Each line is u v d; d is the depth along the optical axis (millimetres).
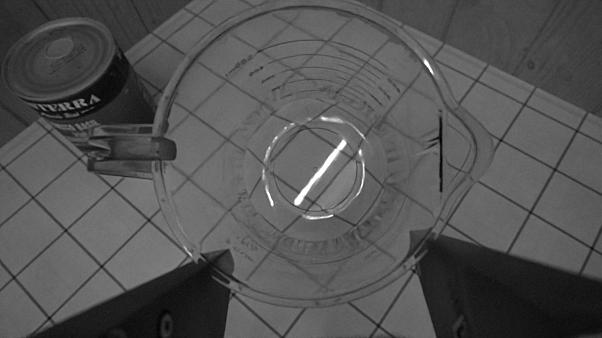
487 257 94
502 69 418
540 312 58
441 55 434
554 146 374
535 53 381
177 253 340
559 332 54
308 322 309
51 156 393
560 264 322
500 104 400
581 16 329
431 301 128
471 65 425
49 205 367
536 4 346
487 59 421
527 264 84
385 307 312
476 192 355
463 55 433
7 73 299
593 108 384
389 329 304
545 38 363
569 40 350
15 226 359
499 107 398
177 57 449
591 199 347
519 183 357
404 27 457
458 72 422
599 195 349
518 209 346
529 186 356
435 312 124
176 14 484
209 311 123
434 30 438
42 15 363
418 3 425
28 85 293
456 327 102
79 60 304
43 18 365
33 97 287
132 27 446
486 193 354
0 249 349
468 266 88
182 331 101
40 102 287
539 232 335
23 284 333
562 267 321
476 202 351
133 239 348
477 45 416
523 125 387
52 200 370
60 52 309
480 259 93
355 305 314
